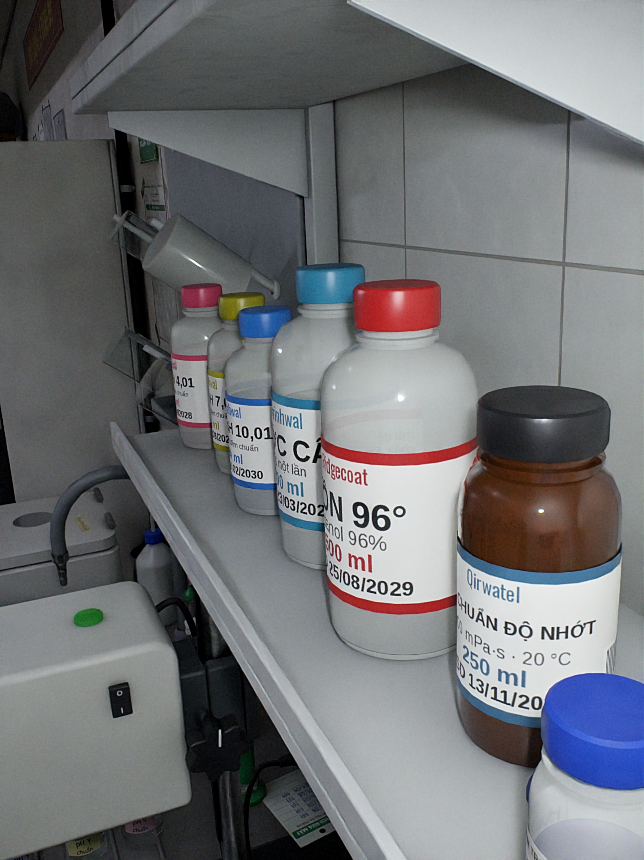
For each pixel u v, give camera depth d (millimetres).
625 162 436
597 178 457
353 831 295
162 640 605
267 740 1169
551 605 303
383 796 316
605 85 298
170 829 1015
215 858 968
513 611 308
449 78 578
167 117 715
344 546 398
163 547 1474
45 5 2725
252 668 400
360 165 727
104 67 539
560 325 505
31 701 570
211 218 1157
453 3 270
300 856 965
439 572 390
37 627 625
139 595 671
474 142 561
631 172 433
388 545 385
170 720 615
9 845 591
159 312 1714
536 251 516
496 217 550
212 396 665
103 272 1794
